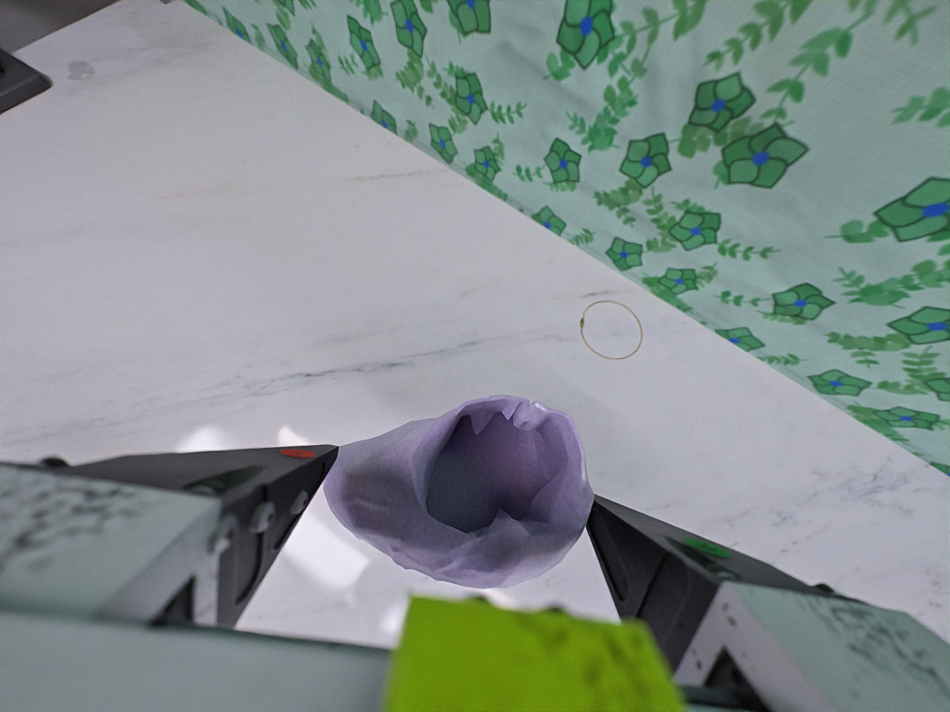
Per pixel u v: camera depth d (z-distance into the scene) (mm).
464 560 102
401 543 108
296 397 266
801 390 307
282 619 221
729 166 207
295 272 299
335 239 314
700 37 171
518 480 163
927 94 146
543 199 312
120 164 319
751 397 300
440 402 274
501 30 222
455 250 321
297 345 279
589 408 284
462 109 286
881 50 143
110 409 251
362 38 289
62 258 285
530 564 100
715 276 271
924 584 263
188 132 337
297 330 283
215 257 297
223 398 261
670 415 288
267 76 370
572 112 236
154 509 50
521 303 310
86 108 335
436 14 238
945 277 190
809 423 297
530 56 224
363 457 129
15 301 270
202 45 376
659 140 218
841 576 260
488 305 306
